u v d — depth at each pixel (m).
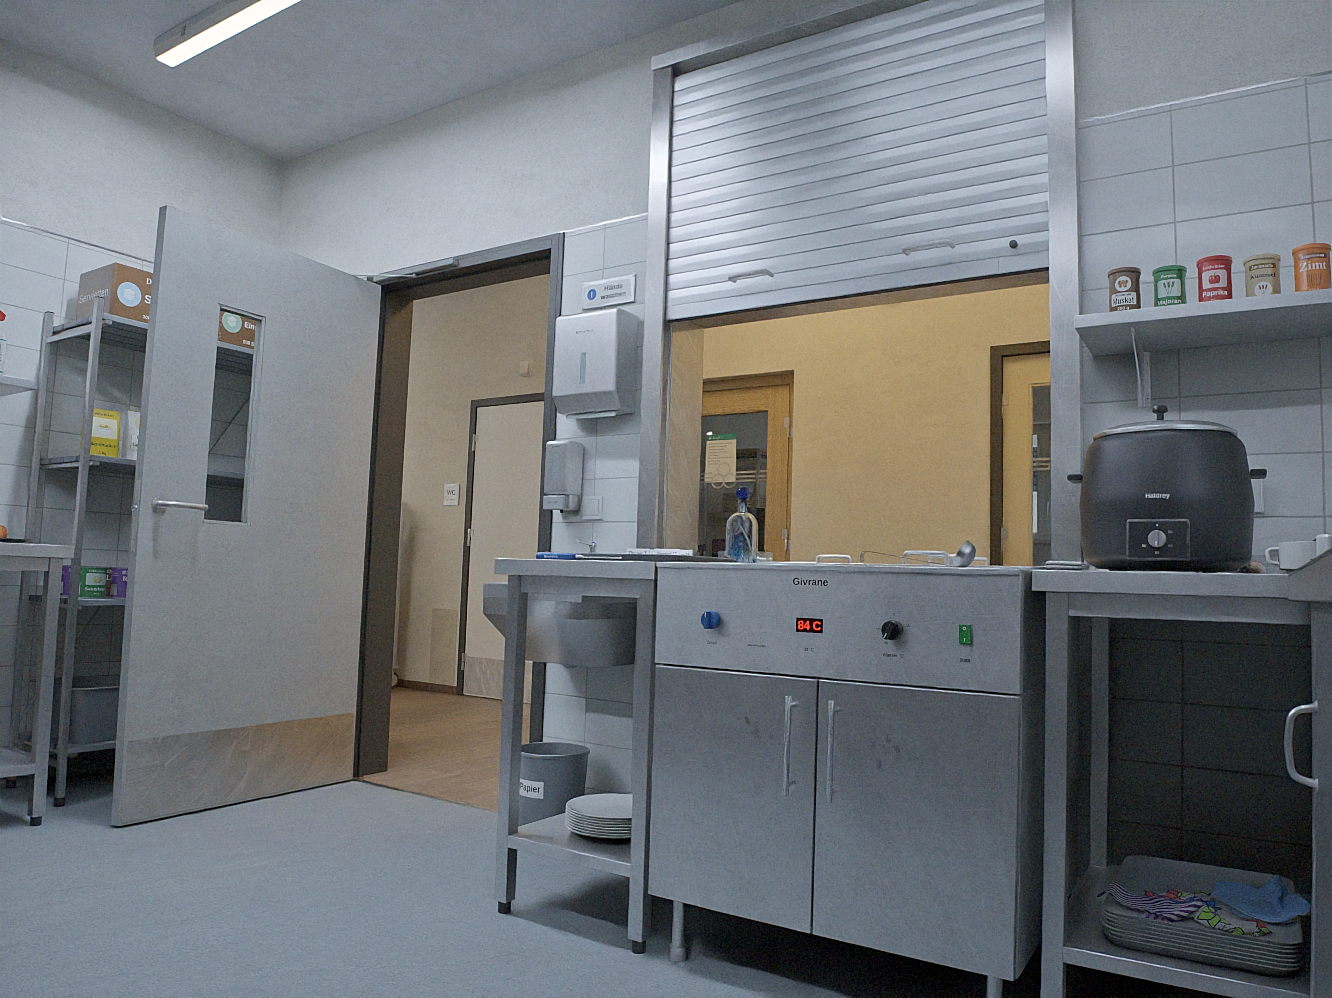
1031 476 4.630
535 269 3.657
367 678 3.861
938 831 1.742
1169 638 2.232
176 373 3.101
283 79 3.645
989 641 1.721
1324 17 2.154
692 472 3.192
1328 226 2.120
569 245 3.381
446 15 3.198
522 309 6.558
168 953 1.982
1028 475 4.633
